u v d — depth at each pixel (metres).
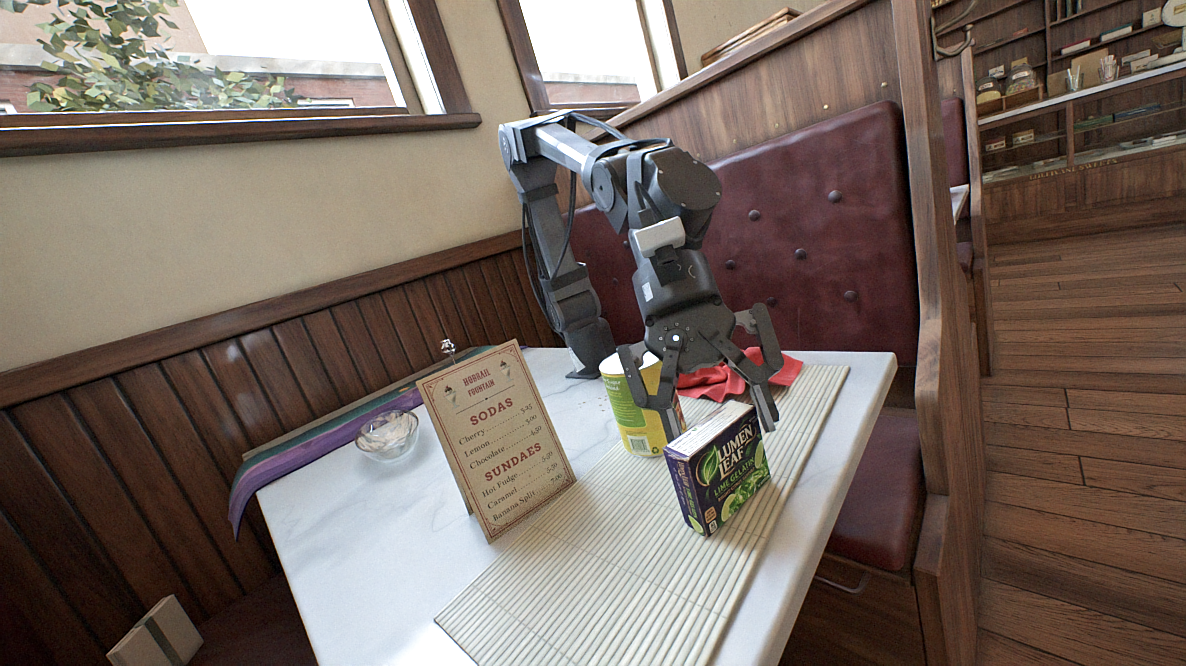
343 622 0.351
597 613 0.285
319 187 1.059
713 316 0.366
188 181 0.891
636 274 0.387
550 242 0.693
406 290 1.196
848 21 0.720
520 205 1.488
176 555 0.853
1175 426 1.157
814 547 0.294
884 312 0.793
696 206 0.334
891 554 0.563
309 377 1.024
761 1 3.052
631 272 1.183
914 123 0.663
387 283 1.143
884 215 0.737
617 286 1.240
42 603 0.736
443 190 1.289
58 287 0.765
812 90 0.791
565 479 0.435
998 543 0.995
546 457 0.429
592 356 0.731
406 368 1.186
